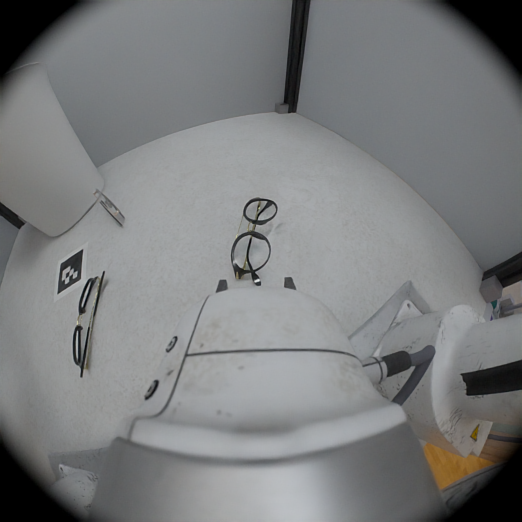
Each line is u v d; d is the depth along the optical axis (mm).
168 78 276
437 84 135
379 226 245
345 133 402
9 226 206
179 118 389
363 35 166
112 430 101
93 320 159
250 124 430
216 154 333
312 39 259
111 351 147
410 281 184
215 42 240
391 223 250
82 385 120
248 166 308
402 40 120
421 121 211
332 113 395
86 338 143
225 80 349
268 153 336
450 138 178
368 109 298
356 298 188
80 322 152
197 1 125
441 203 262
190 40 212
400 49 138
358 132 365
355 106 322
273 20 218
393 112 252
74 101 179
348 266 209
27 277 178
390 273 205
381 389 117
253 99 439
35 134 95
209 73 313
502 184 124
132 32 131
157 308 177
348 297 189
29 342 125
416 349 97
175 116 378
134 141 369
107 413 110
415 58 131
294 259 212
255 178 288
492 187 144
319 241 226
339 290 193
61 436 74
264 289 62
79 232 231
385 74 204
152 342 158
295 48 294
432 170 248
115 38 122
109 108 253
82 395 113
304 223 240
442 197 254
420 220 261
